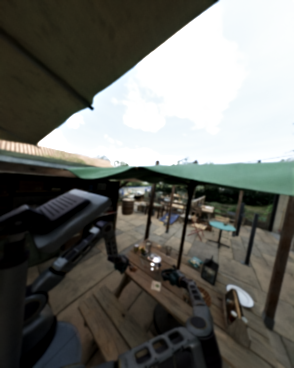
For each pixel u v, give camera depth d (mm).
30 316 425
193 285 737
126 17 129
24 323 414
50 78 273
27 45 213
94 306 996
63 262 557
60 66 233
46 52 212
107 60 182
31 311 429
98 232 719
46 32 174
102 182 3171
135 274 1125
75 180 2581
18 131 532
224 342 680
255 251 2699
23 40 206
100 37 156
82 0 127
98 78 223
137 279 1069
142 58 161
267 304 1222
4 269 264
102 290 1144
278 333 1158
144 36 138
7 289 270
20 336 310
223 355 627
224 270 1986
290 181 266
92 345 960
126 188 8789
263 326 778
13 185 1823
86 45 172
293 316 1328
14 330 291
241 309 835
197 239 3069
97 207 312
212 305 889
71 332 476
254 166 492
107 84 228
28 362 381
